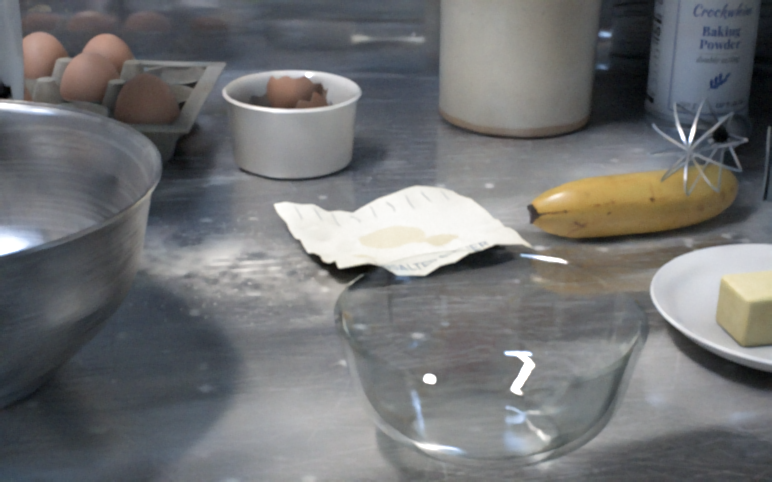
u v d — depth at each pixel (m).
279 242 0.821
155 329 0.714
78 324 0.599
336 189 0.904
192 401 0.646
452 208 0.855
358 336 0.711
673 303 0.723
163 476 0.588
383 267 0.770
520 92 0.986
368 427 0.627
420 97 1.093
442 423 0.632
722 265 0.766
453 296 0.756
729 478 0.593
